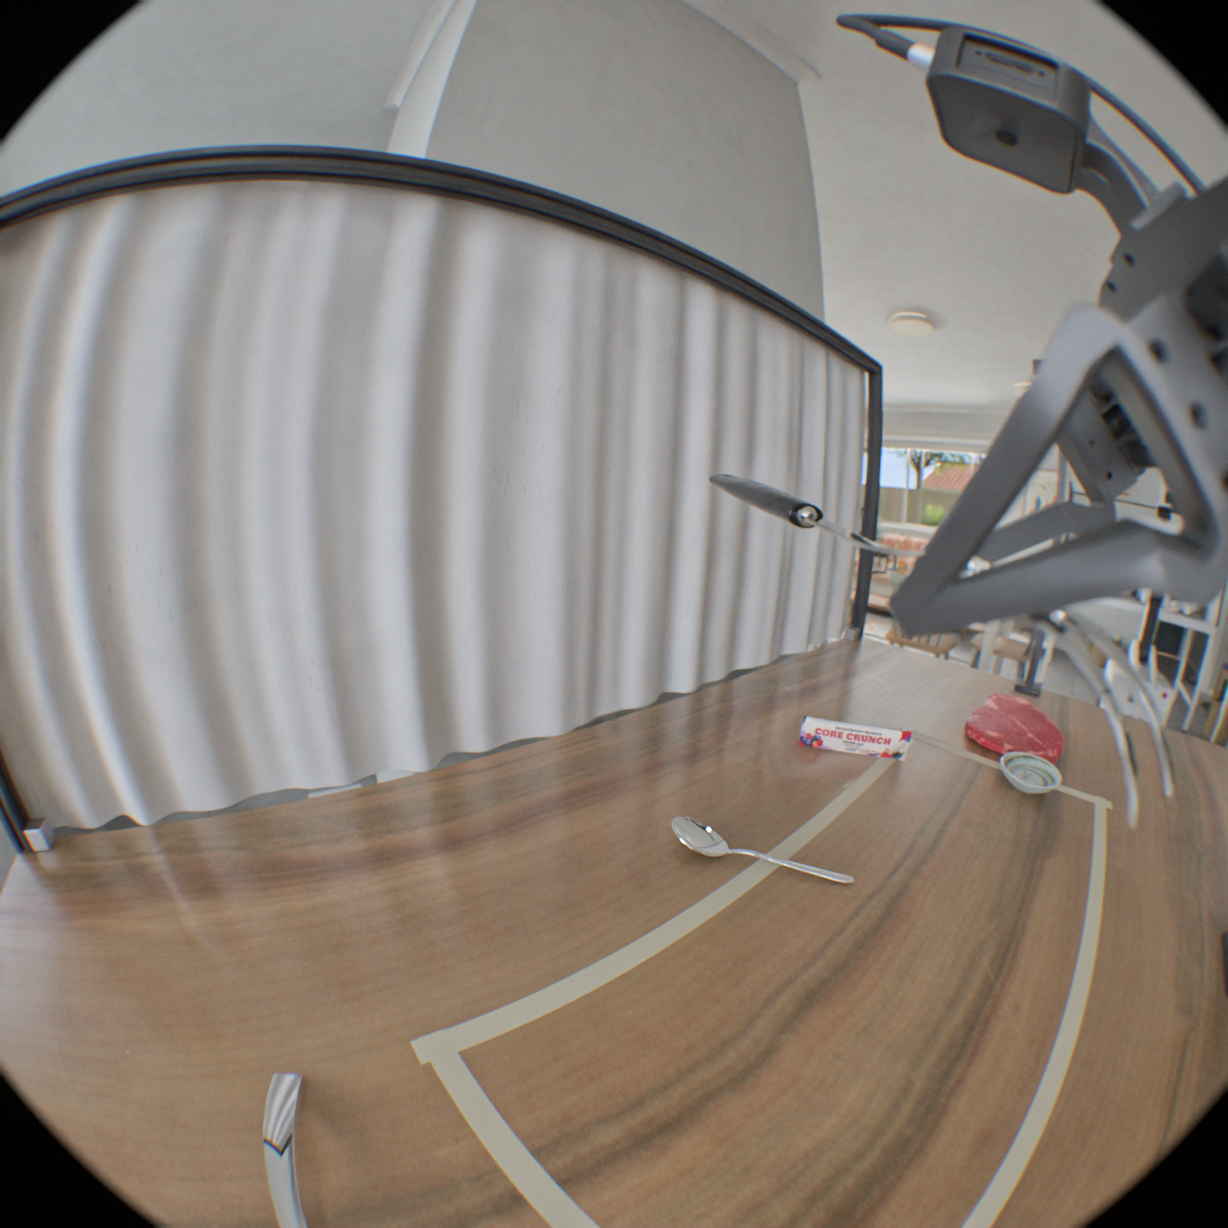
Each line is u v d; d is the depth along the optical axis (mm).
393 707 481
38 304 126
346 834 377
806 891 341
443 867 359
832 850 390
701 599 733
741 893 345
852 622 1087
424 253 375
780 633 921
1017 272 1345
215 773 357
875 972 246
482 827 420
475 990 242
